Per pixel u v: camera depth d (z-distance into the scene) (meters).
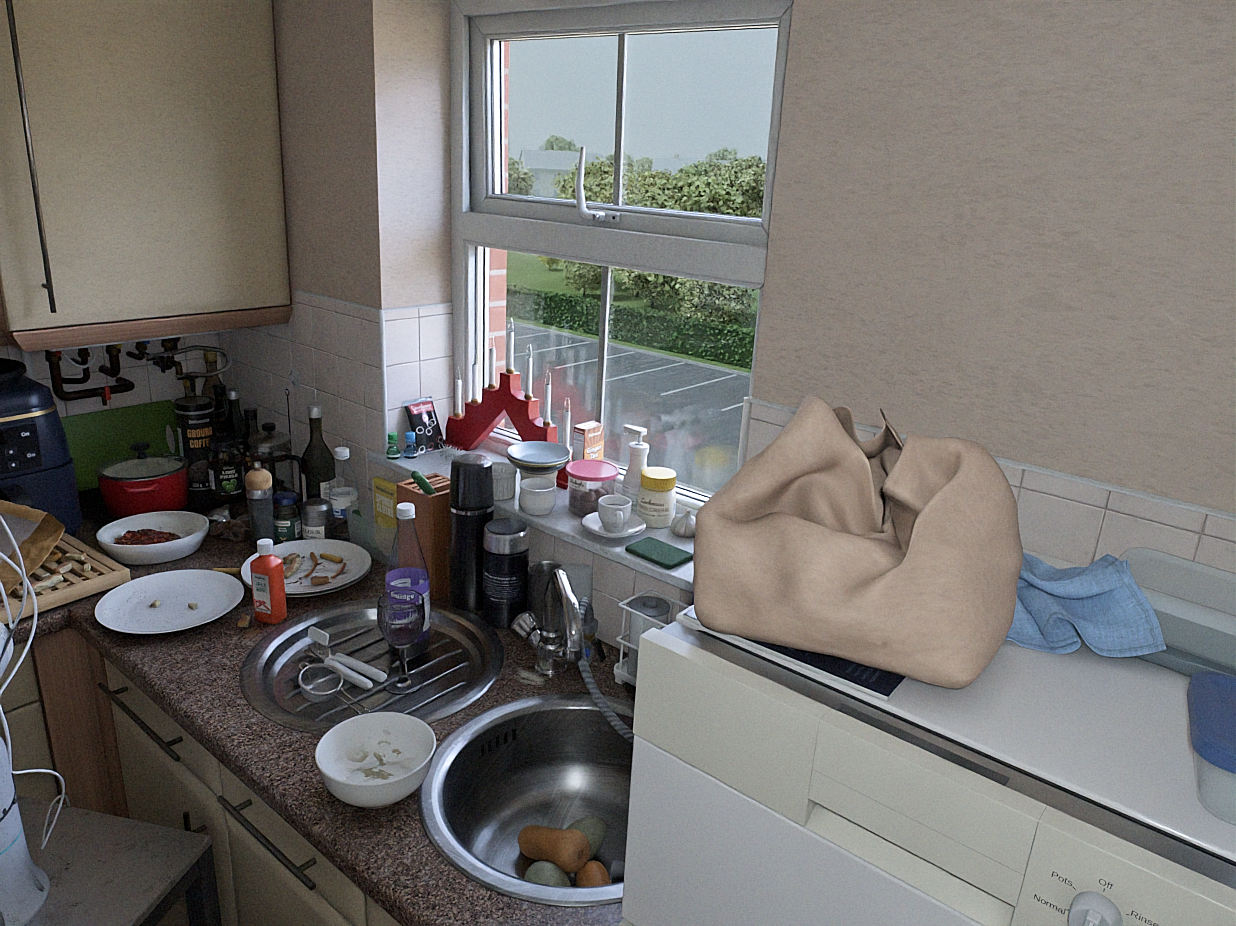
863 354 1.210
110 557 1.866
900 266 1.150
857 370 1.220
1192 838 0.606
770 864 0.784
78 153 1.663
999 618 0.737
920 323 1.150
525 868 1.323
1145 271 0.975
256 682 1.463
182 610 1.660
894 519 0.824
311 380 2.111
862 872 0.722
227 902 1.532
